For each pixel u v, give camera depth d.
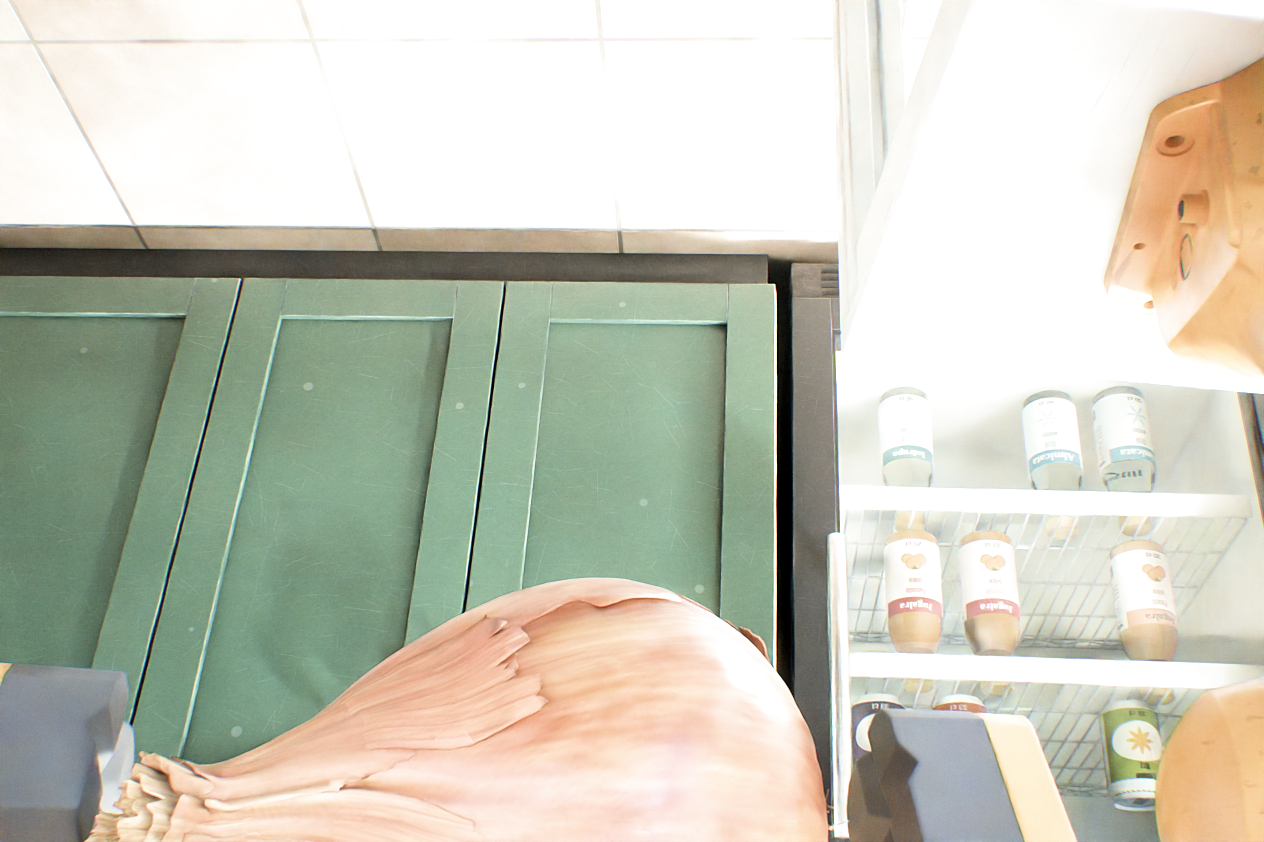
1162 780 0.523
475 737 0.116
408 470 1.685
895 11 0.963
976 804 0.127
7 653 1.594
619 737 0.117
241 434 1.718
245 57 1.647
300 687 1.549
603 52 1.606
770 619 1.545
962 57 0.648
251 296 1.829
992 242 0.760
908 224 0.751
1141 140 0.686
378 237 1.923
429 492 1.658
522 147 1.748
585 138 1.727
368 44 1.617
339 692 1.543
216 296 1.832
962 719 0.135
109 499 1.692
